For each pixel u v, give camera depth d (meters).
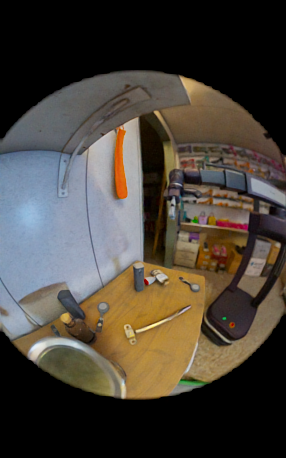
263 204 0.610
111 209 0.279
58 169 0.125
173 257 1.472
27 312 0.066
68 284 0.178
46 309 0.113
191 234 1.421
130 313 0.181
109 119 0.067
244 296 0.403
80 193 0.186
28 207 0.095
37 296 0.104
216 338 0.266
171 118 0.583
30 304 0.082
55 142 0.076
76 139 0.092
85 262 0.222
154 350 0.087
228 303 0.437
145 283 0.273
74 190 0.172
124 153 0.273
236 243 1.160
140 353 0.083
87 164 0.179
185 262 1.438
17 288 0.066
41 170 0.095
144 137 1.321
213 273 1.190
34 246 0.113
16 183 0.059
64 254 0.172
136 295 0.239
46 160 0.095
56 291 0.148
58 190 0.139
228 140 0.567
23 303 0.067
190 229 1.629
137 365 0.056
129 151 0.292
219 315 0.377
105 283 0.289
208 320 0.418
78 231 0.199
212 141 0.804
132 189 0.351
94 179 0.208
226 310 0.386
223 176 0.241
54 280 0.148
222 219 1.143
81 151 0.139
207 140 0.836
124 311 0.186
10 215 0.063
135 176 0.353
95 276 0.252
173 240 1.304
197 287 0.228
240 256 0.925
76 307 0.137
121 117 0.067
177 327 0.132
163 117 0.591
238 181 0.209
